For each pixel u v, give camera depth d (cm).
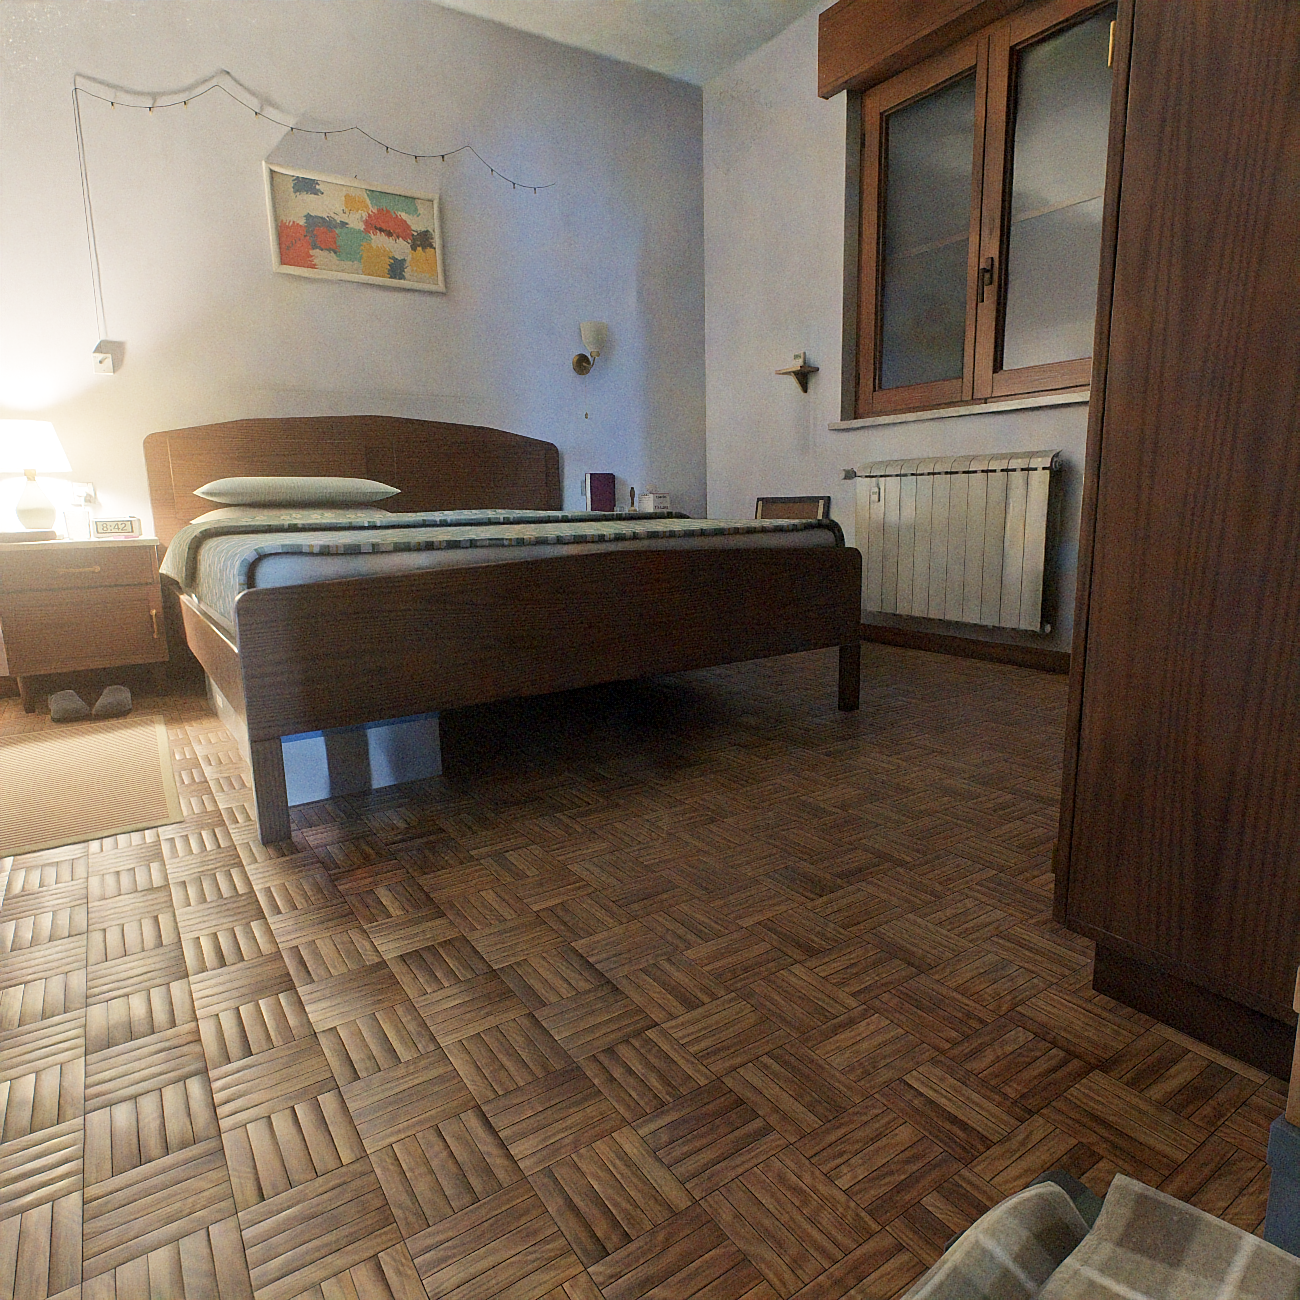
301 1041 101.6
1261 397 83.5
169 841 163.9
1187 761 93.5
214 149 308.3
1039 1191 50.6
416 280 354.8
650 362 427.2
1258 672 86.6
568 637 193.0
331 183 331.1
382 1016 106.2
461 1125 87.2
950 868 144.8
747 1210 76.1
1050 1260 47.1
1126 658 97.8
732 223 415.4
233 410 323.7
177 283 307.6
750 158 399.4
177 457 309.3
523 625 186.1
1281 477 82.9
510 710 262.2
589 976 114.2
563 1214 76.1
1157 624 94.4
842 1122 86.6
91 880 147.3
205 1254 72.8
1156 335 90.9
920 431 337.2
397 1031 103.1
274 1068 96.8
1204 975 94.8
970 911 129.8
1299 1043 53.9
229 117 309.5
